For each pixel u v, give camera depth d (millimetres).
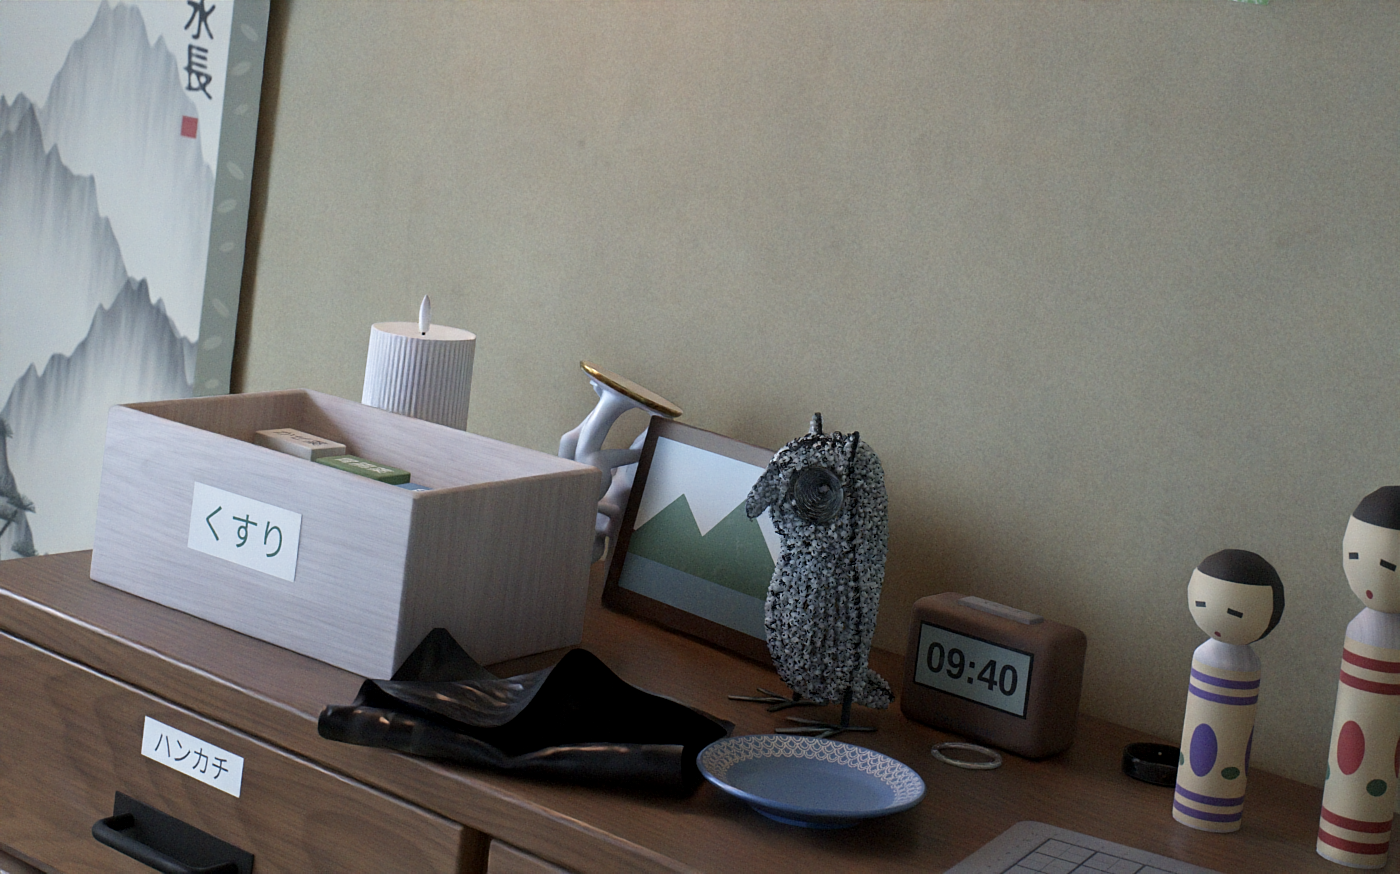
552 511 1487
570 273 1793
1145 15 1516
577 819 1213
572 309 1790
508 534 1455
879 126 1633
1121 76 1525
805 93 1671
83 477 2113
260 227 1997
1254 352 1463
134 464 1515
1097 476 1524
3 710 1493
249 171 1992
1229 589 1305
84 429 2116
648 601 1597
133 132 2088
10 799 1485
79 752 1448
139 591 1508
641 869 1182
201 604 1478
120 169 2098
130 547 1514
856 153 1643
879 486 1414
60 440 2135
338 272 1940
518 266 1824
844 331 1644
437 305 1873
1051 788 1356
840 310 1646
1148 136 1512
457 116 1868
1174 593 1489
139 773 1414
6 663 1493
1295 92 1454
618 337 1763
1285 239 1454
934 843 1242
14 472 2171
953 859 1222
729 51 1712
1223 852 1284
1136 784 1382
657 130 1749
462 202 1862
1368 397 1419
